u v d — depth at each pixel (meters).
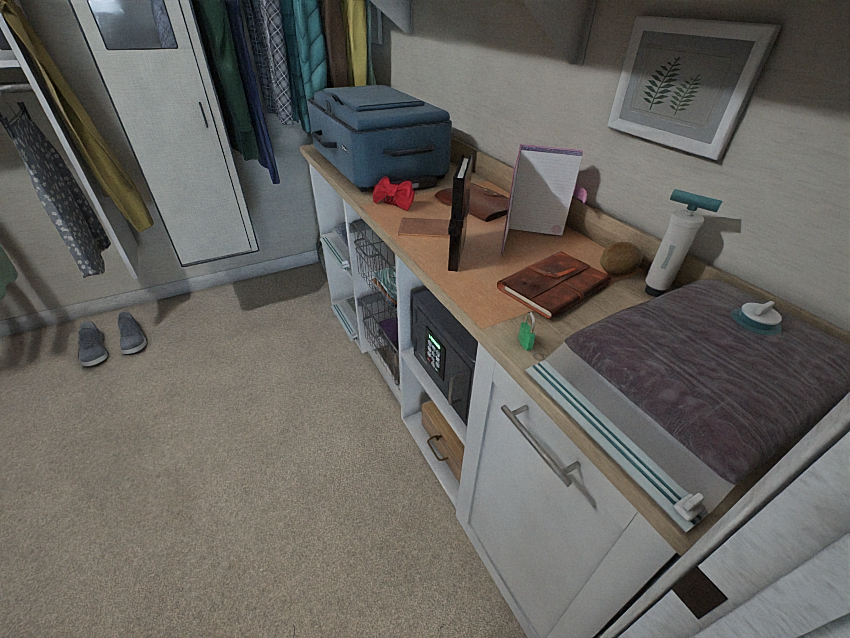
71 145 1.538
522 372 0.703
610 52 0.913
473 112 1.406
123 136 1.850
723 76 0.728
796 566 0.304
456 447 1.355
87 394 1.776
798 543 0.297
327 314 2.256
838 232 0.664
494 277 0.935
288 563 1.275
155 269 2.234
